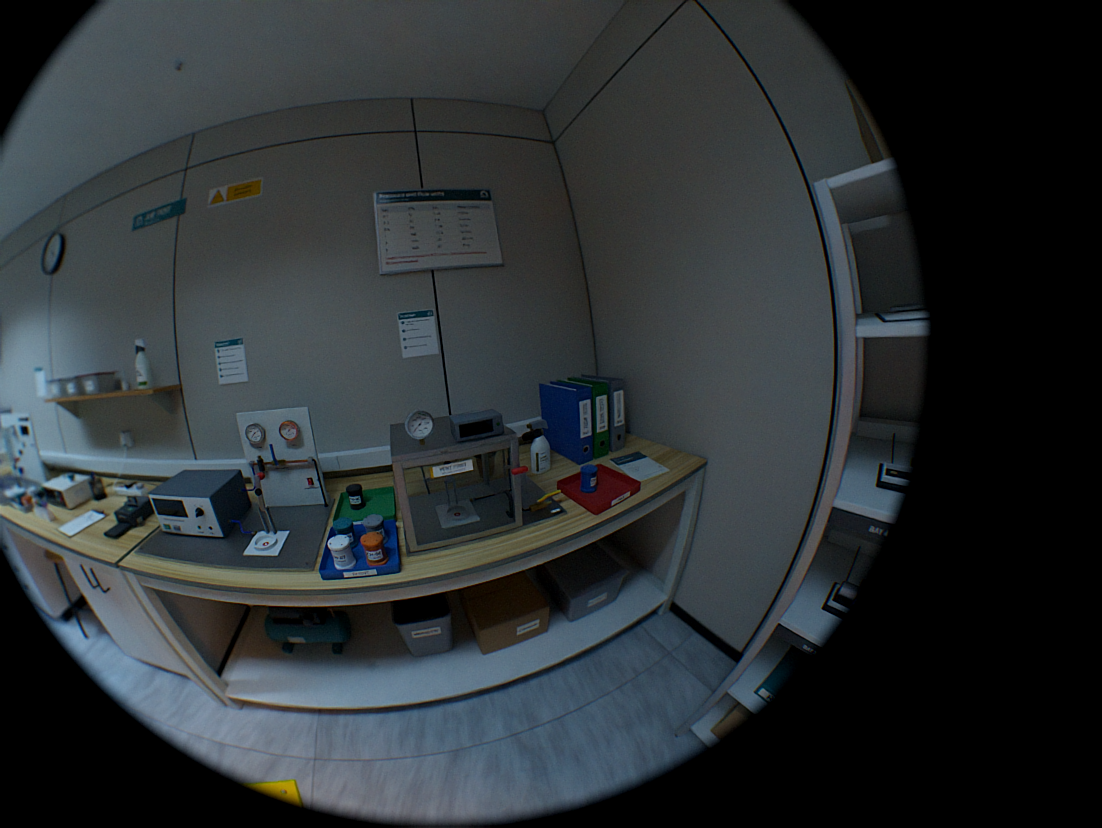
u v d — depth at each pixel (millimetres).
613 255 1225
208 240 1100
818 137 233
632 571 1013
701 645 508
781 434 494
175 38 466
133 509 616
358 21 741
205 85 792
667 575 808
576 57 982
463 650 791
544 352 1406
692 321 849
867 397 224
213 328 1108
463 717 528
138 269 1008
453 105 1344
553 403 1195
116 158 883
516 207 1395
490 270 1359
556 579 948
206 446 1084
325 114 1210
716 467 735
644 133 844
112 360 965
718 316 734
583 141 1213
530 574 1206
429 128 1316
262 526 755
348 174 1237
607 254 1265
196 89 787
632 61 727
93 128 588
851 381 167
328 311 1218
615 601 869
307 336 1198
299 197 1192
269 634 722
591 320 1468
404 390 1275
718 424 745
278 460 890
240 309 1137
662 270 957
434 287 1309
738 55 328
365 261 1251
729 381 704
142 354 906
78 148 615
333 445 1209
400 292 1278
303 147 1191
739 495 616
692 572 736
